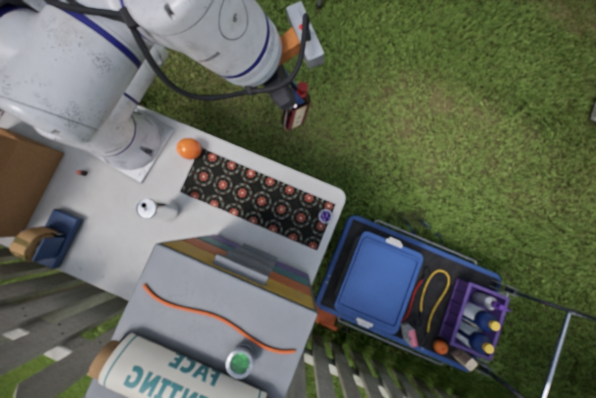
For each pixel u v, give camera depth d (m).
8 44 0.279
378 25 1.775
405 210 1.651
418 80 1.739
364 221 1.453
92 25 0.293
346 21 1.767
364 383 1.201
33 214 0.911
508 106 1.722
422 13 1.788
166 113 1.674
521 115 1.715
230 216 0.919
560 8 1.803
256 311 0.504
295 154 1.674
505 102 1.730
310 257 0.908
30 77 0.278
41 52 0.280
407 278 1.237
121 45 0.315
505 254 1.616
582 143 1.708
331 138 1.692
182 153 0.870
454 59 1.757
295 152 1.680
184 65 1.714
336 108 1.712
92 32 0.294
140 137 0.848
